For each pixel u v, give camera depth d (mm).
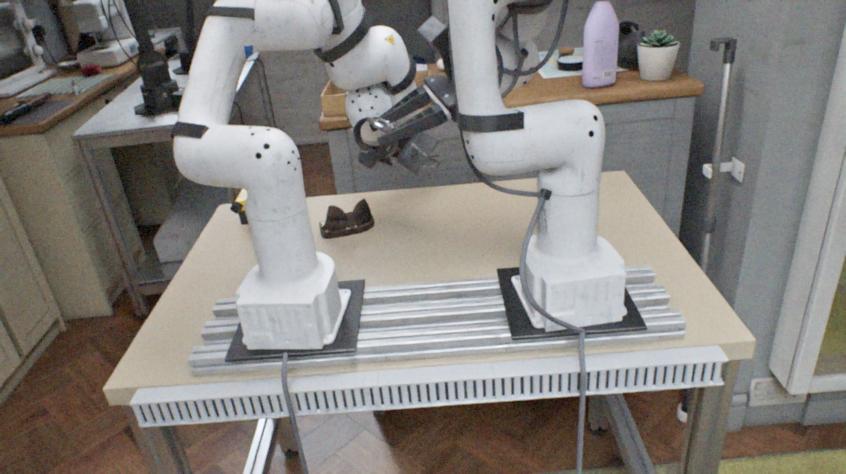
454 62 737
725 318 883
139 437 926
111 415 1910
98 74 2653
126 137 2034
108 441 1813
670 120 1412
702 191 1582
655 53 1377
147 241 2946
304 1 799
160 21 3589
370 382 835
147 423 862
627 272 961
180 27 3607
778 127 1261
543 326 839
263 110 3066
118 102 2343
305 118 3867
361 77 964
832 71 1210
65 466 1743
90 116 2377
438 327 912
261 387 846
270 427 1492
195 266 1154
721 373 890
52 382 2077
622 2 2745
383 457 1670
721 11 1402
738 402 1594
